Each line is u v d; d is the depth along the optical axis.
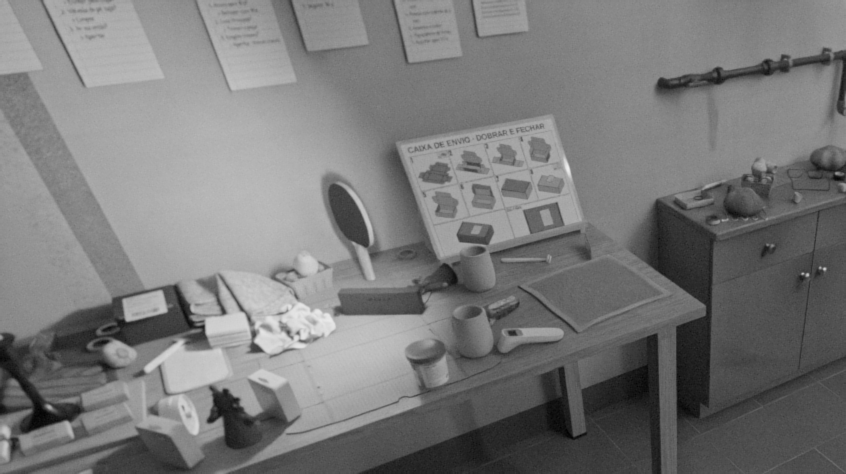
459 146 1.857
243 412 1.268
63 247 1.555
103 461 1.274
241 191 1.691
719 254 2.248
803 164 2.650
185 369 1.494
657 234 2.476
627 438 2.639
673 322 1.695
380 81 1.736
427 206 1.832
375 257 1.916
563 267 1.879
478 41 1.815
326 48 1.631
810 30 2.389
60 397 1.399
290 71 1.615
